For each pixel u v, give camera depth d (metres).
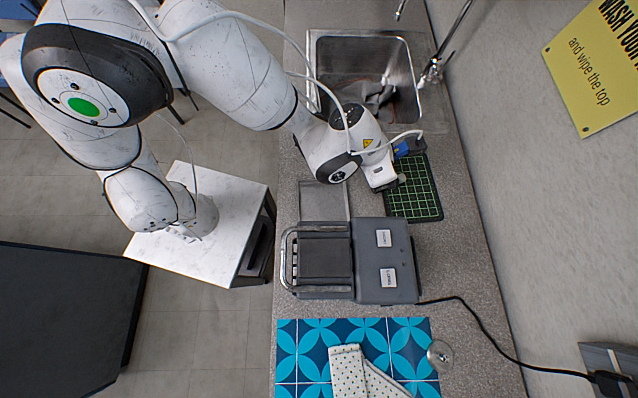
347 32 0.948
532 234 0.555
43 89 0.214
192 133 1.828
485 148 0.699
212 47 0.255
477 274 0.643
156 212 0.466
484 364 0.572
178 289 1.448
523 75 0.577
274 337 0.580
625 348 0.381
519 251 0.588
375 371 0.555
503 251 0.636
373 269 0.399
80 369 1.019
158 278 1.466
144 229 0.470
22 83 0.264
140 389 1.274
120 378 1.288
